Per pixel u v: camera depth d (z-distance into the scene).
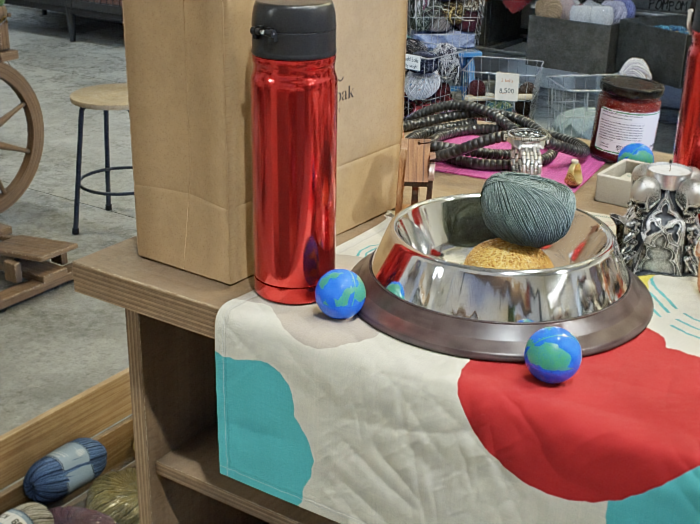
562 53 4.663
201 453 1.063
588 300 0.803
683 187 0.912
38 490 1.592
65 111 4.982
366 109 1.004
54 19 7.266
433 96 4.685
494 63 5.728
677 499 0.671
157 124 0.903
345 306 0.821
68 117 4.882
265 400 0.850
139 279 0.911
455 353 0.782
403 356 0.781
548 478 0.721
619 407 0.720
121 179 4.052
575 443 0.701
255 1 0.796
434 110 1.392
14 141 4.504
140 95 0.899
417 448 0.776
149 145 0.913
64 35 6.734
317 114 0.807
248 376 0.852
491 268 0.792
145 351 0.999
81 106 3.321
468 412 0.741
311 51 0.788
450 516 0.779
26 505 1.507
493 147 1.297
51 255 3.000
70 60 6.038
